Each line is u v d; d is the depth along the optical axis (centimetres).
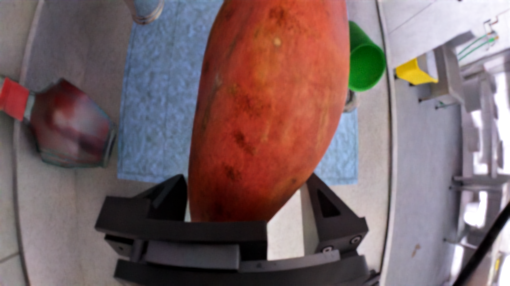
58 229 20.8
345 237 8.9
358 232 8.8
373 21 38.5
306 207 11.5
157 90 30.2
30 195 15.1
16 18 10.3
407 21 70.4
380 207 35.8
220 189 9.6
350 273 5.5
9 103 10.1
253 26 7.3
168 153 30.0
